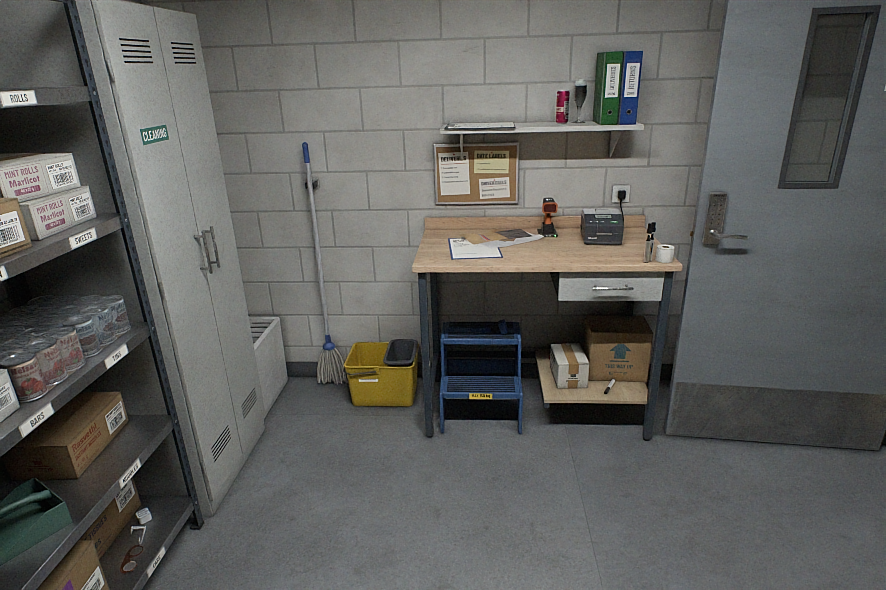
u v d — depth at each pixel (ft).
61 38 5.313
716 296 7.867
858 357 7.854
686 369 8.355
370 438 8.988
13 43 5.357
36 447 5.554
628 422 9.191
